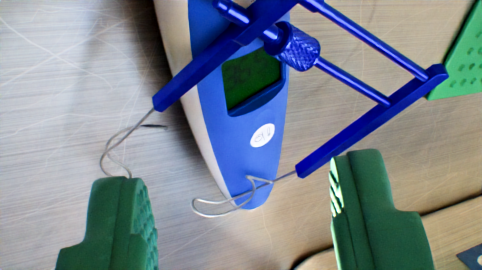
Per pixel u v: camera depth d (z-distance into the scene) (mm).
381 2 298
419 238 147
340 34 295
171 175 286
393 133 371
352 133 250
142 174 275
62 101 231
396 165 394
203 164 294
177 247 318
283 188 340
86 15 216
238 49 209
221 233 332
